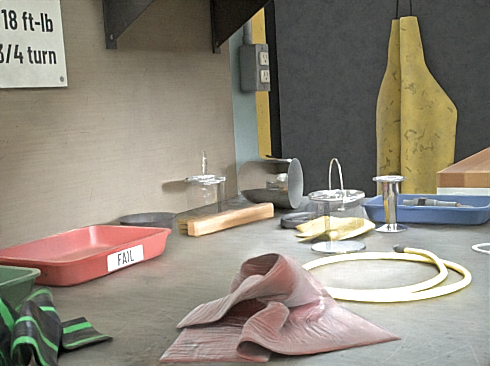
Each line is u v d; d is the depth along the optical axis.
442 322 0.677
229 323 0.691
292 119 3.204
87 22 1.184
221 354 0.621
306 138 3.182
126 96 1.269
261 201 1.385
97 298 0.828
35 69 1.084
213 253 1.028
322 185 3.174
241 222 1.235
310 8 3.093
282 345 0.627
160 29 1.352
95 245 1.103
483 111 2.794
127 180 1.273
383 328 0.664
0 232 1.035
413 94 2.821
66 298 0.836
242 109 1.653
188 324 0.688
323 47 3.087
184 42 1.418
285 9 3.152
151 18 1.328
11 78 1.045
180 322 0.701
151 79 1.329
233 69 1.617
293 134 3.212
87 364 0.621
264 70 1.624
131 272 0.943
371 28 2.971
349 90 3.053
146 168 1.319
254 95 1.700
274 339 0.631
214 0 1.494
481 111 2.798
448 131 2.865
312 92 3.139
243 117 1.657
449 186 1.526
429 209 1.138
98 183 1.209
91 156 1.194
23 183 1.071
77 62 1.165
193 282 0.873
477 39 2.771
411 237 1.061
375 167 3.041
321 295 0.691
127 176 1.273
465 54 2.800
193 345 0.646
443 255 0.940
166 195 1.372
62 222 1.139
